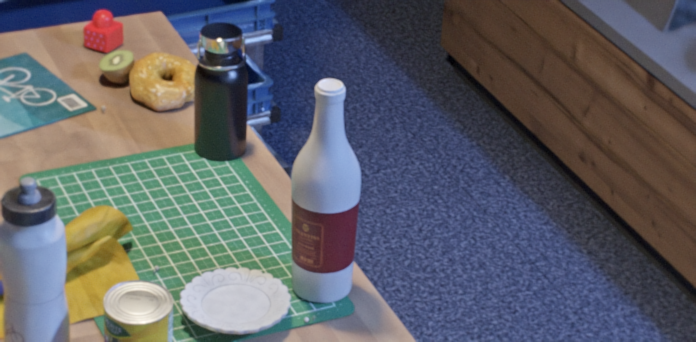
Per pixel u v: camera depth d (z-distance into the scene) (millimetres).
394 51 4237
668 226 3299
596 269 3421
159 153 2281
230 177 2236
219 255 2072
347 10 4433
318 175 1900
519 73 3760
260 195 2200
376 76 4113
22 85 2425
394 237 3486
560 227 3553
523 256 3449
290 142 3808
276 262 2065
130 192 2190
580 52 3495
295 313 1974
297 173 1917
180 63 2431
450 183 3687
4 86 2419
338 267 1969
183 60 2437
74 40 2570
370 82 4084
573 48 3519
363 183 3668
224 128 2243
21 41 2557
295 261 1980
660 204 3312
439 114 3960
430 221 3547
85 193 2182
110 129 2337
